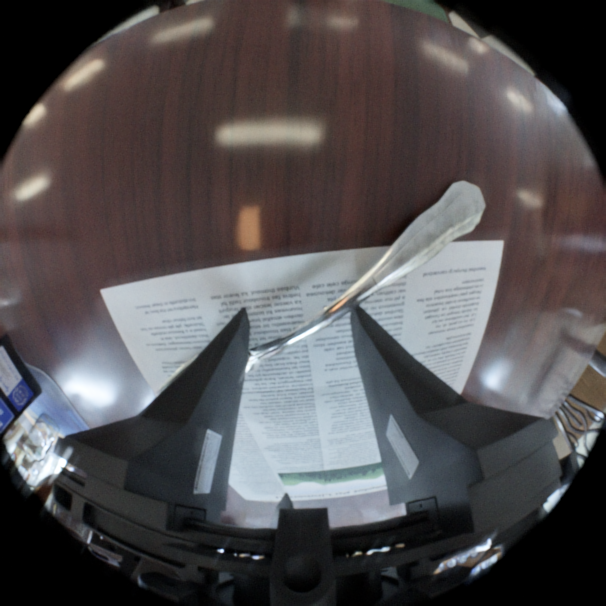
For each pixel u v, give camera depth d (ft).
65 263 0.299
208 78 0.198
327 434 0.498
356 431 0.497
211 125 0.230
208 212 0.281
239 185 0.267
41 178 0.219
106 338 0.374
